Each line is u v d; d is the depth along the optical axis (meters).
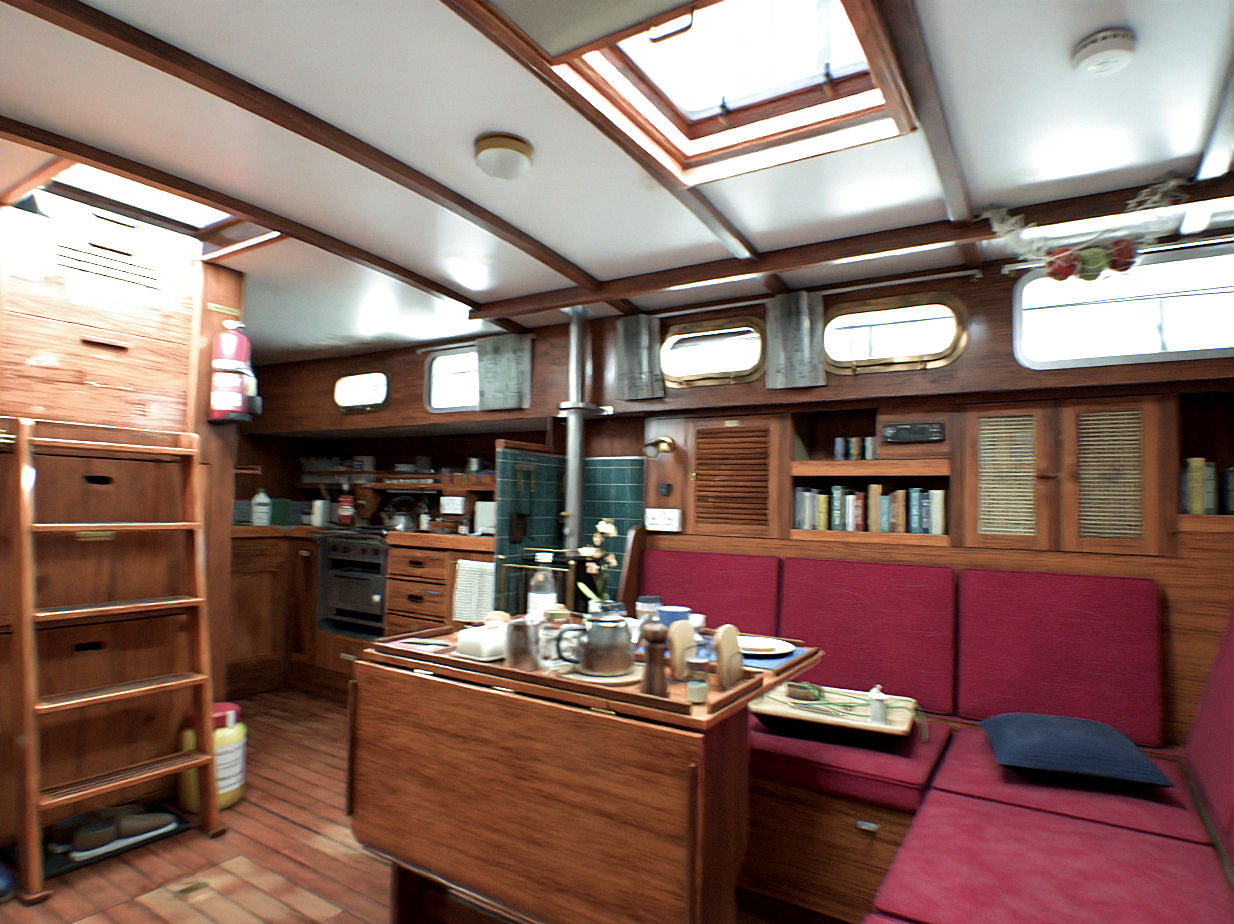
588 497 3.163
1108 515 2.054
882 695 1.881
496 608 2.716
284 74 1.417
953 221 1.876
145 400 2.392
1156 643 1.914
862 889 1.724
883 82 1.288
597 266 2.429
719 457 2.741
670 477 2.846
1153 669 1.908
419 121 1.594
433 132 1.640
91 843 2.032
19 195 1.985
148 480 2.389
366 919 1.786
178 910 1.795
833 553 2.478
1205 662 1.909
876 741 1.833
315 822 2.317
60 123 1.604
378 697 1.528
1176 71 1.305
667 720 1.172
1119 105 1.417
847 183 1.792
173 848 2.112
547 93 1.474
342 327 3.338
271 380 4.129
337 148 1.655
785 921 1.820
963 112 1.475
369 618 3.711
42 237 2.143
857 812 1.741
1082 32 1.223
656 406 2.760
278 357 3.978
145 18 1.238
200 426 2.536
